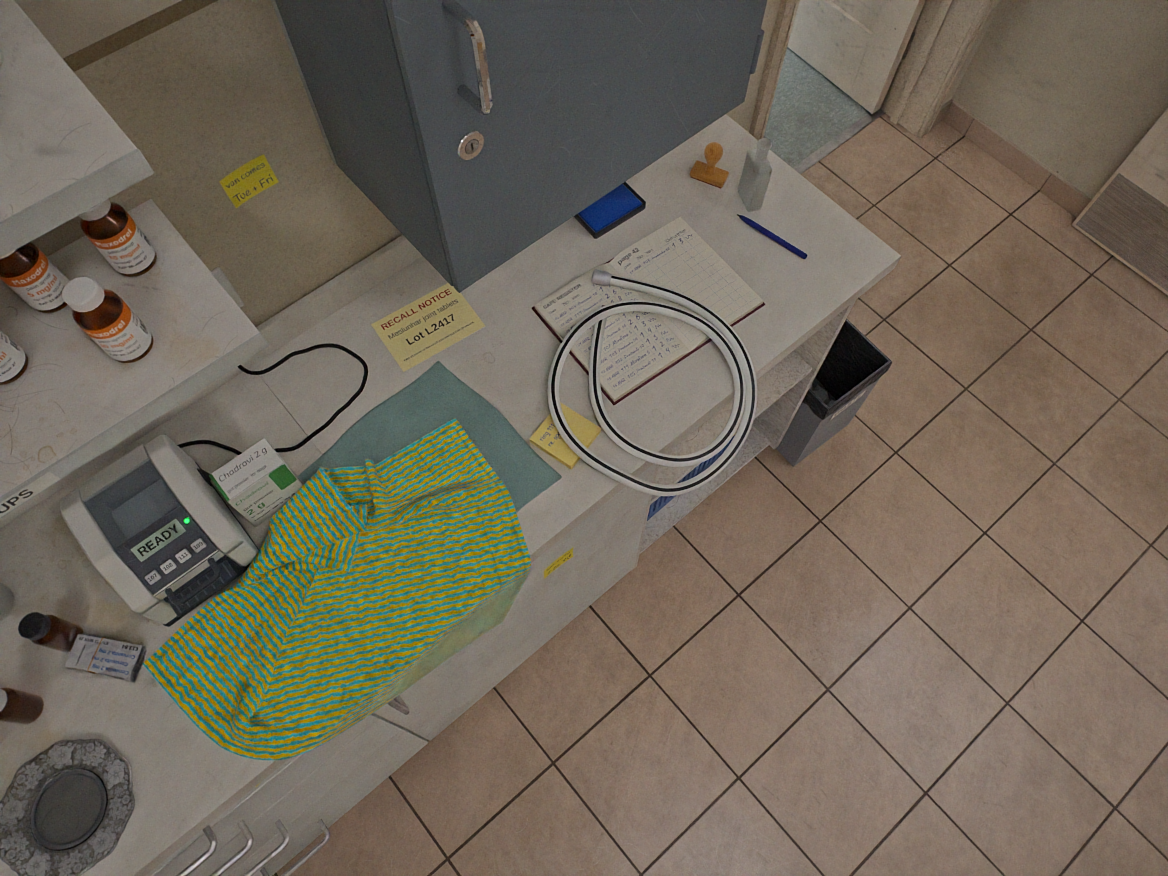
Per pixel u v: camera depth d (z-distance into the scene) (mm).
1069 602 2031
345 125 941
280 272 1173
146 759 1021
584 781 1848
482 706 1913
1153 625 2009
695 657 1965
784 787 1848
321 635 1083
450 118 779
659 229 1357
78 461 812
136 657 1051
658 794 1839
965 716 1916
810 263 1347
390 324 1288
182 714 1043
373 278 1298
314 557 1100
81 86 650
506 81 795
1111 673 1960
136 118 869
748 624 2000
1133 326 2371
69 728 1035
